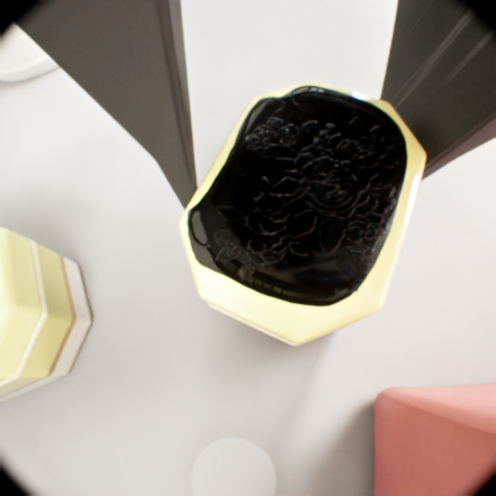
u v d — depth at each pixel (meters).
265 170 0.060
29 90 0.127
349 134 0.062
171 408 0.077
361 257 0.053
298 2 0.133
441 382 0.074
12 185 0.107
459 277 0.083
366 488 0.067
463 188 0.093
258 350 0.081
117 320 0.087
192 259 0.056
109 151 0.108
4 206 0.104
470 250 0.086
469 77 0.052
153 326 0.085
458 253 0.086
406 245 0.088
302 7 0.131
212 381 0.079
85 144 0.111
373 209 0.056
